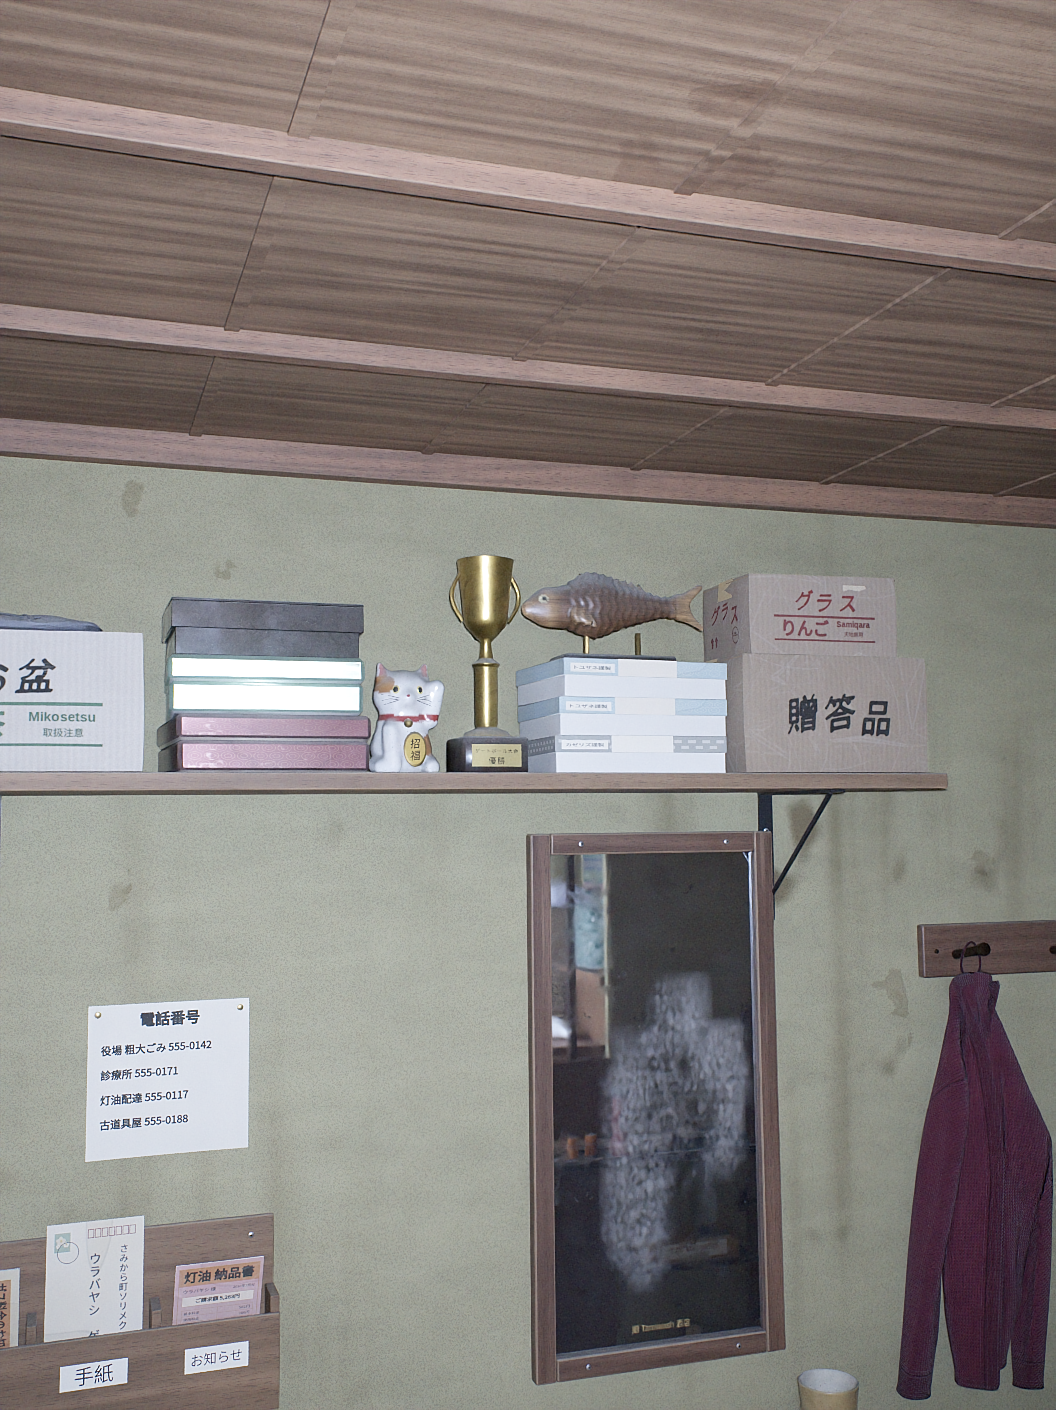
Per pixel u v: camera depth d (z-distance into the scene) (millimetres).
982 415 1829
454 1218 1993
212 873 1921
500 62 998
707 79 1024
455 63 999
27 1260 1803
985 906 2317
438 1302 1976
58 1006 1845
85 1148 1843
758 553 2231
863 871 2249
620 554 2154
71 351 1595
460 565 1919
